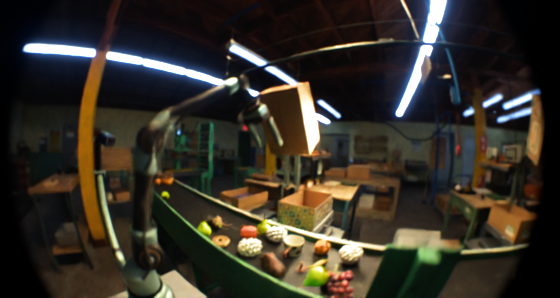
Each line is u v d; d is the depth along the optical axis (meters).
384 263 0.224
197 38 2.030
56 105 1.569
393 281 0.204
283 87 1.158
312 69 3.686
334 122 11.737
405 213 2.570
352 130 6.251
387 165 3.635
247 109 0.490
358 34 2.043
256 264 0.575
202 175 2.817
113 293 0.535
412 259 0.190
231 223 0.953
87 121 0.975
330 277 0.430
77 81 1.823
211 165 3.023
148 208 0.266
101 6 0.887
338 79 3.858
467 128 3.231
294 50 2.875
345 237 1.736
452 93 0.749
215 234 0.792
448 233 1.396
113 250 0.246
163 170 5.093
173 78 3.820
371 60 2.772
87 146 0.997
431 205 2.660
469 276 0.182
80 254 0.656
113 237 0.277
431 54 1.795
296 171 1.671
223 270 0.522
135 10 1.081
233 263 0.479
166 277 0.435
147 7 1.188
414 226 1.969
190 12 1.584
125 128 3.827
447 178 3.921
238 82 0.442
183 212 1.010
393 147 5.269
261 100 1.140
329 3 1.301
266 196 1.728
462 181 3.455
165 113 0.291
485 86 1.083
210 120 6.752
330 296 0.367
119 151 1.630
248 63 3.035
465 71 1.328
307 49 2.436
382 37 1.928
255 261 0.596
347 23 1.834
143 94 3.899
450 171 3.829
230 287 0.507
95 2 0.718
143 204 0.252
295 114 1.081
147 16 1.265
